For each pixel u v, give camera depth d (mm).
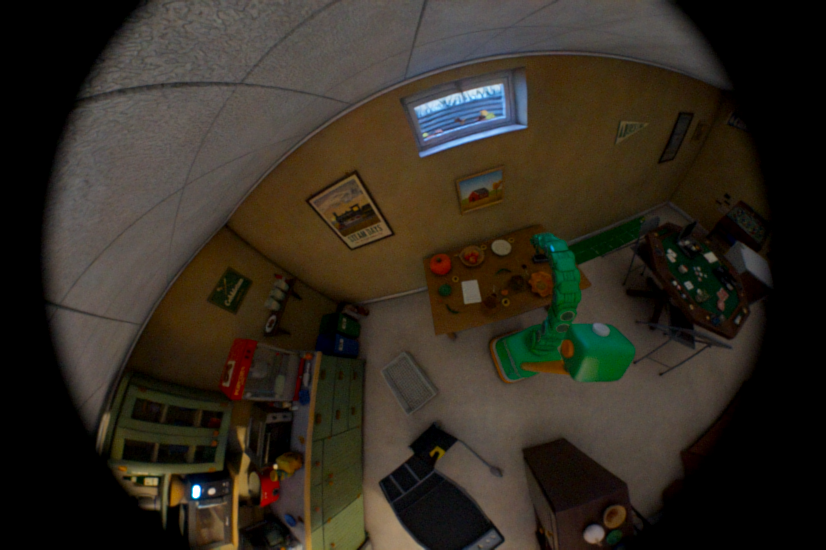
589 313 1138
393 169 955
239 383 587
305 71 173
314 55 143
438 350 1639
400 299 2293
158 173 84
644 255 799
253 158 422
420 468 546
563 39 209
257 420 628
